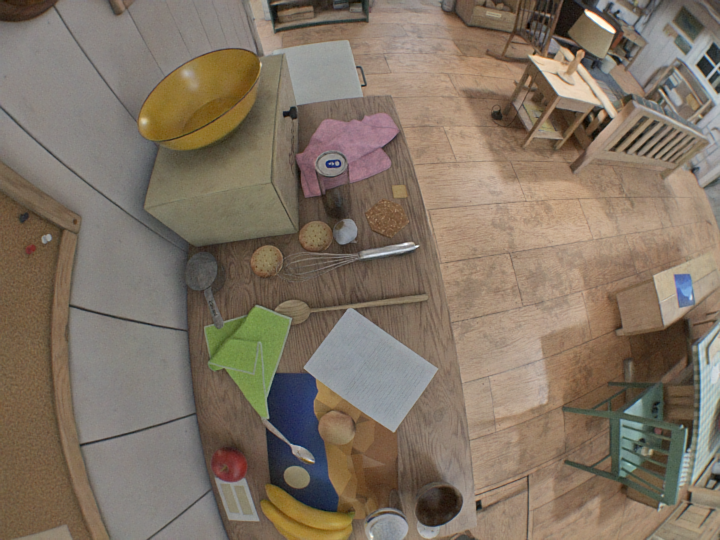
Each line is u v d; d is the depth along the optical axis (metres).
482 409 1.294
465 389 1.327
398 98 1.874
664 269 1.530
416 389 0.501
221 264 0.551
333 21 2.199
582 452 1.179
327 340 0.526
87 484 0.150
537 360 1.363
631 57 2.162
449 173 1.684
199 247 0.576
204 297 0.545
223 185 0.393
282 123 0.466
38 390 0.142
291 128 0.561
